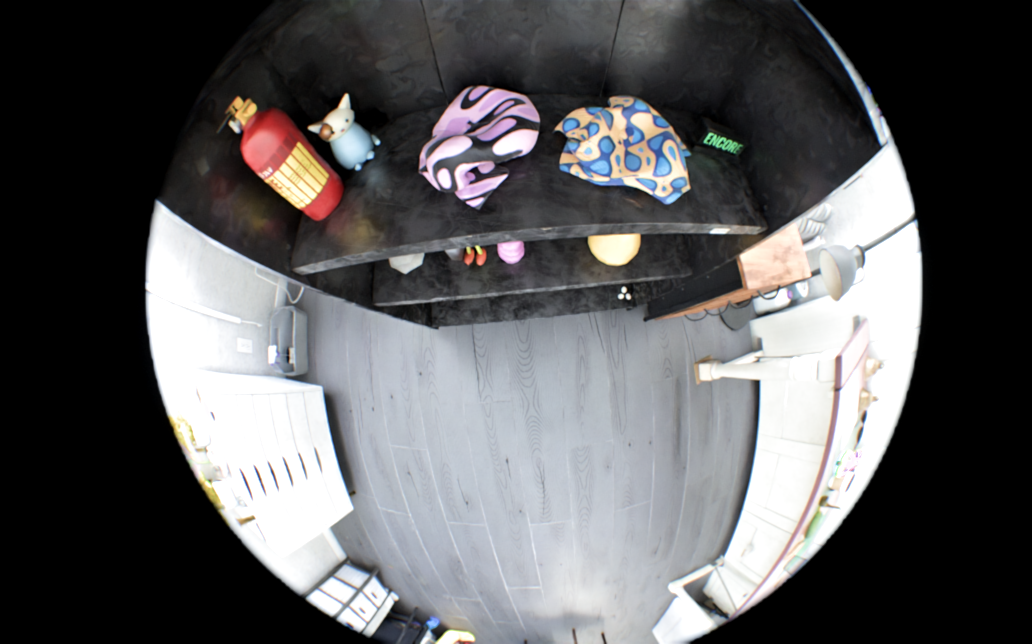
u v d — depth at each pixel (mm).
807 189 177
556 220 269
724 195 291
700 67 233
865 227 308
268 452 334
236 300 573
